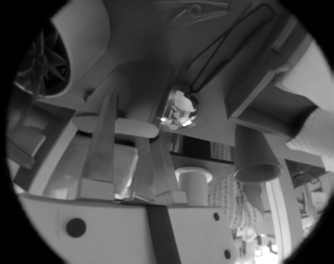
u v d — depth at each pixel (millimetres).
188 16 164
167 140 1714
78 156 1516
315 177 758
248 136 261
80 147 1577
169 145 1792
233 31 171
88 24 131
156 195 119
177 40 188
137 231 56
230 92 238
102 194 70
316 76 158
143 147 1890
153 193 3463
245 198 999
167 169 124
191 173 443
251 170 283
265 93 224
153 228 60
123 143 1864
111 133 99
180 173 464
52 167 530
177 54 203
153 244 55
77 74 142
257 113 247
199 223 87
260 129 232
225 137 336
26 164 411
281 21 144
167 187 114
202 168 441
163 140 144
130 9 162
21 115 186
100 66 227
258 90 178
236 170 239
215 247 85
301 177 840
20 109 181
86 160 87
